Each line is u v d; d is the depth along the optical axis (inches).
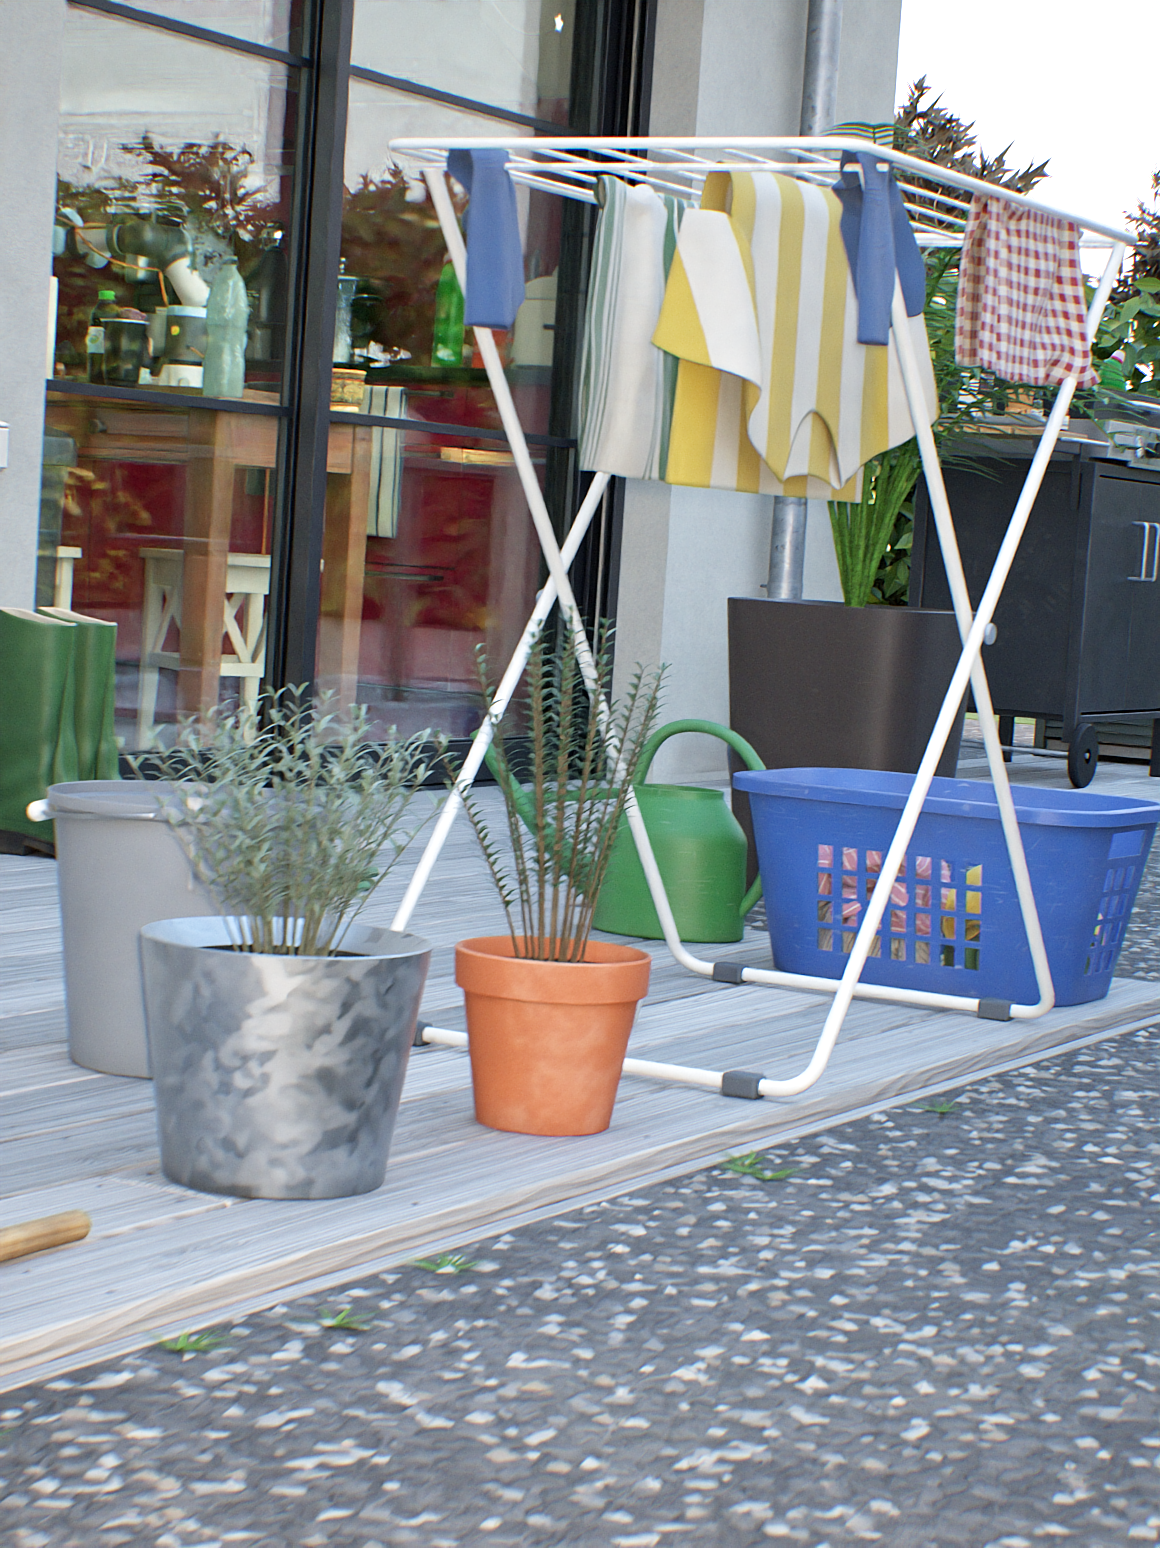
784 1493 73.05
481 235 127.12
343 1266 95.13
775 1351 85.86
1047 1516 72.62
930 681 192.51
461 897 183.82
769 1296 92.09
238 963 98.04
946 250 188.23
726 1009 146.65
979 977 154.41
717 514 282.02
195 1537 67.20
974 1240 101.45
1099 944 155.90
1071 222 139.77
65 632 189.37
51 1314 83.99
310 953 101.34
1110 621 312.67
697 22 271.10
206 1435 74.63
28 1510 68.26
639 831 151.44
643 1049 133.68
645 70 272.06
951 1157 115.20
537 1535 68.83
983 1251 99.93
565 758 115.76
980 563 311.02
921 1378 84.04
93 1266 89.55
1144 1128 123.78
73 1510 68.46
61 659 189.37
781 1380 82.92
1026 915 143.59
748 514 287.50
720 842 169.82
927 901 157.19
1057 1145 118.81
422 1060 127.35
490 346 135.04
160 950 99.73
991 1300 93.40
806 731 192.49
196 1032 99.13
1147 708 325.04
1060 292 139.92
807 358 135.38
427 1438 75.57
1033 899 152.40
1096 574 307.87
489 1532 68.82
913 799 128.86
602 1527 69.68
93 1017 119.63
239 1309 86.15
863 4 298.68
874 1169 112.02
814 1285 93.83
